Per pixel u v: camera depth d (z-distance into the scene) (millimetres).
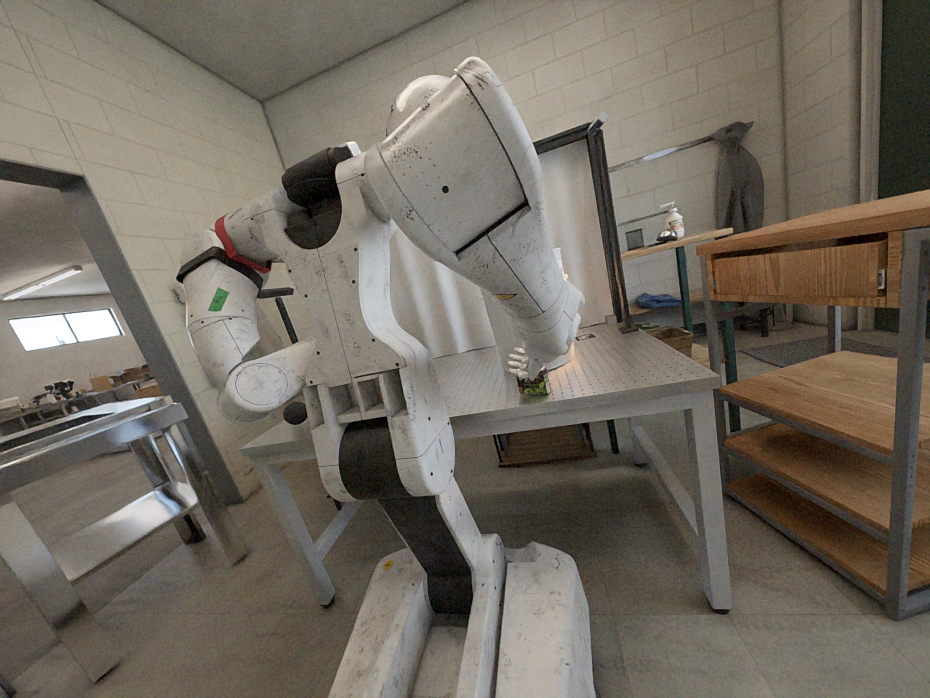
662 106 2470
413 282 1495
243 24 2223
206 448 1998
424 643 646
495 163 170
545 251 255
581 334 1288
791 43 2175
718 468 731
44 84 1561
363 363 487
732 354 1363
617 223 2744
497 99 155
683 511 922
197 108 2352
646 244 2747
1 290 6096
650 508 1218
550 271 290
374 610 711
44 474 1004
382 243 519
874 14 1746
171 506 1433
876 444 684
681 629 828
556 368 971
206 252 505
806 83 2132
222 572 1485
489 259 229
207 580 1459
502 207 195
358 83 2820
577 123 2602
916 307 570
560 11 2427
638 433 1343
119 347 8431
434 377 567
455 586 662
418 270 1484
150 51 2101
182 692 998
